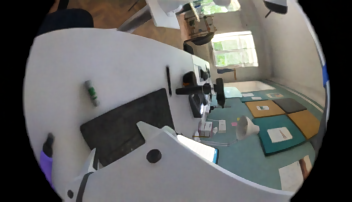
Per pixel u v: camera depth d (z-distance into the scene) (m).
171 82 0.425
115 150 0.155
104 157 0.128
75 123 0.096
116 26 0.768
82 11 0.149
